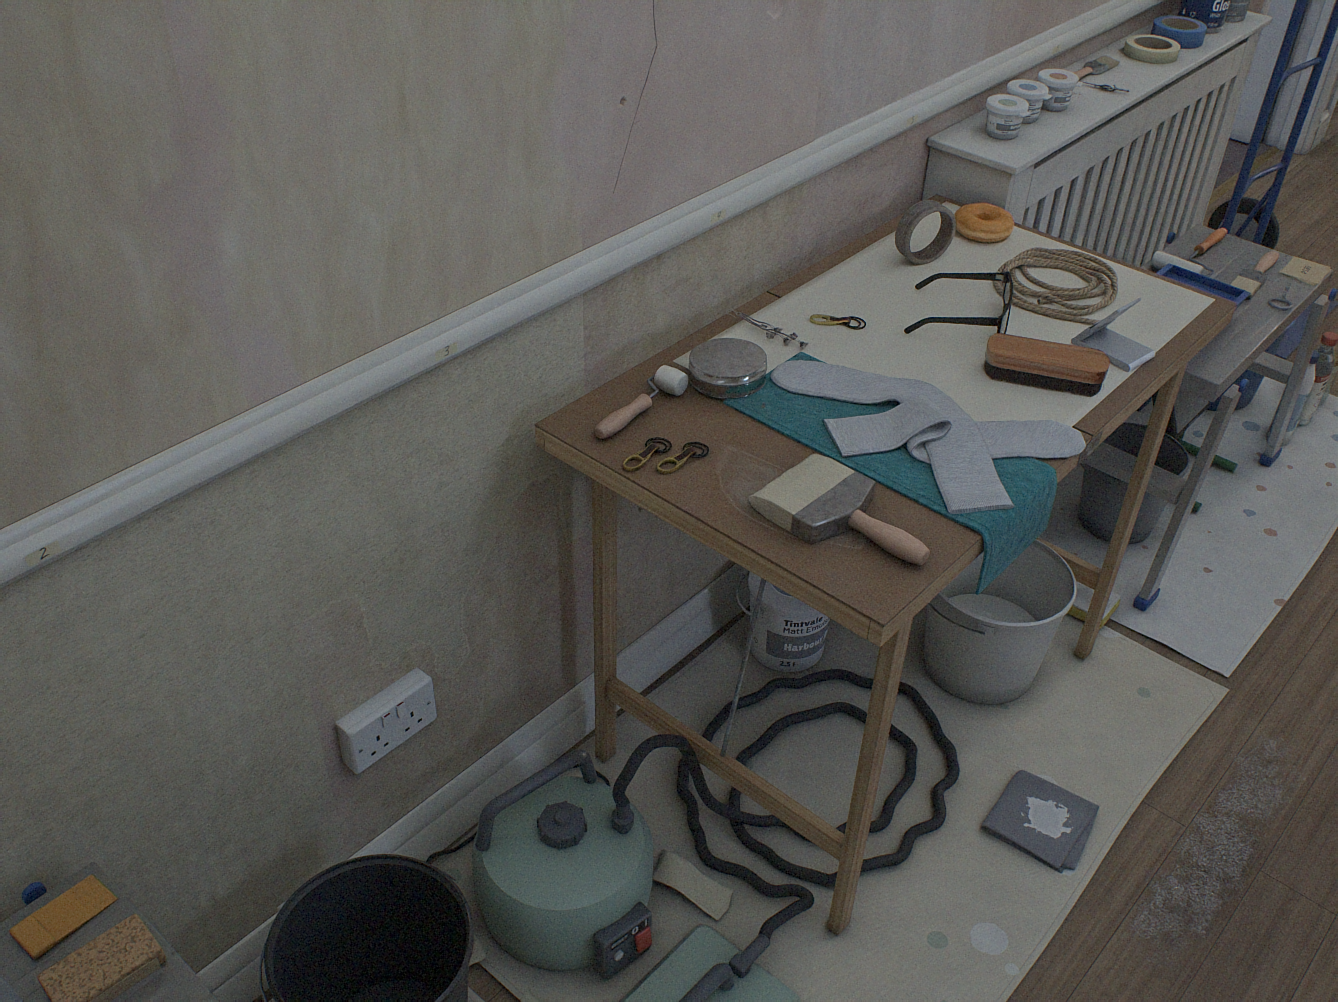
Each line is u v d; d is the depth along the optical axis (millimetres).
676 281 1869
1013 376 1788
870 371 1811
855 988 1859
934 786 2139
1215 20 2734
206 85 1168
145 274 1206
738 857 2034
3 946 1326
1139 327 1929
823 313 1936
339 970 1776
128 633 1380
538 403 1748
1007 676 2245
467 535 1757
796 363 1800
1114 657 2409
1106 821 2104
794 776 2168
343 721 1716
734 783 1936
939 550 1507
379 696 1753
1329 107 4349
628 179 1684
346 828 1842
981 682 2261
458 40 1367
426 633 1784
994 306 1966
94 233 1148
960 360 1841
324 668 1652
